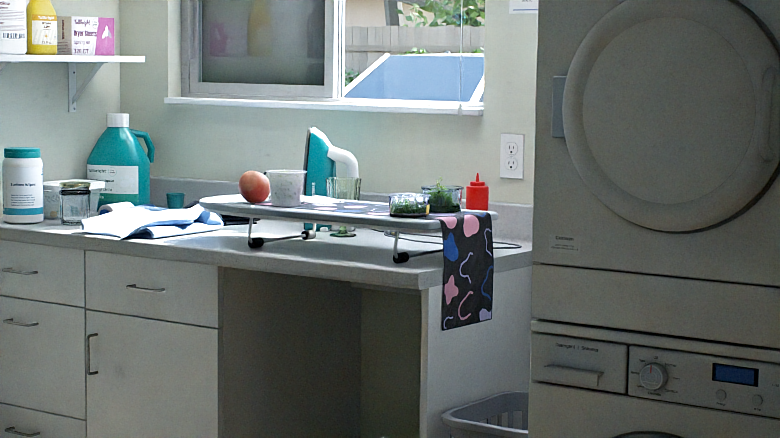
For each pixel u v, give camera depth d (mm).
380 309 4107
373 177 4083
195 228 3920
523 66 3790
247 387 3758
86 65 4475
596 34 2827
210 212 3973
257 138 4304
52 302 3999
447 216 3425
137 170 4389
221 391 3681
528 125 3796
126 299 3820
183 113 4457
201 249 3628
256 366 3782
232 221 4192
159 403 3785
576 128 2867
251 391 3773
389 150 4046
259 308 3774
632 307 2886
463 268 3419
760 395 2747
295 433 3936
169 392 3762
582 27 2894
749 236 2738
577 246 2939
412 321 4050
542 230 2981
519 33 3789
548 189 2966
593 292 2931
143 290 3734
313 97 4262
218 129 4385
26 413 4072
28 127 4307
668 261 2833
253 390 3779
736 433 2784
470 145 3899
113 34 4391
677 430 2852
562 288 2969
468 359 3477
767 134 2612
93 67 4499
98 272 3870
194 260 3644
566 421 2987
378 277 3334
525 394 3562
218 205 3674
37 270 4000
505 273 3589
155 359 3780
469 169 3907
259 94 4362
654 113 2773
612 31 2808
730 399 2781
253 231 3999
